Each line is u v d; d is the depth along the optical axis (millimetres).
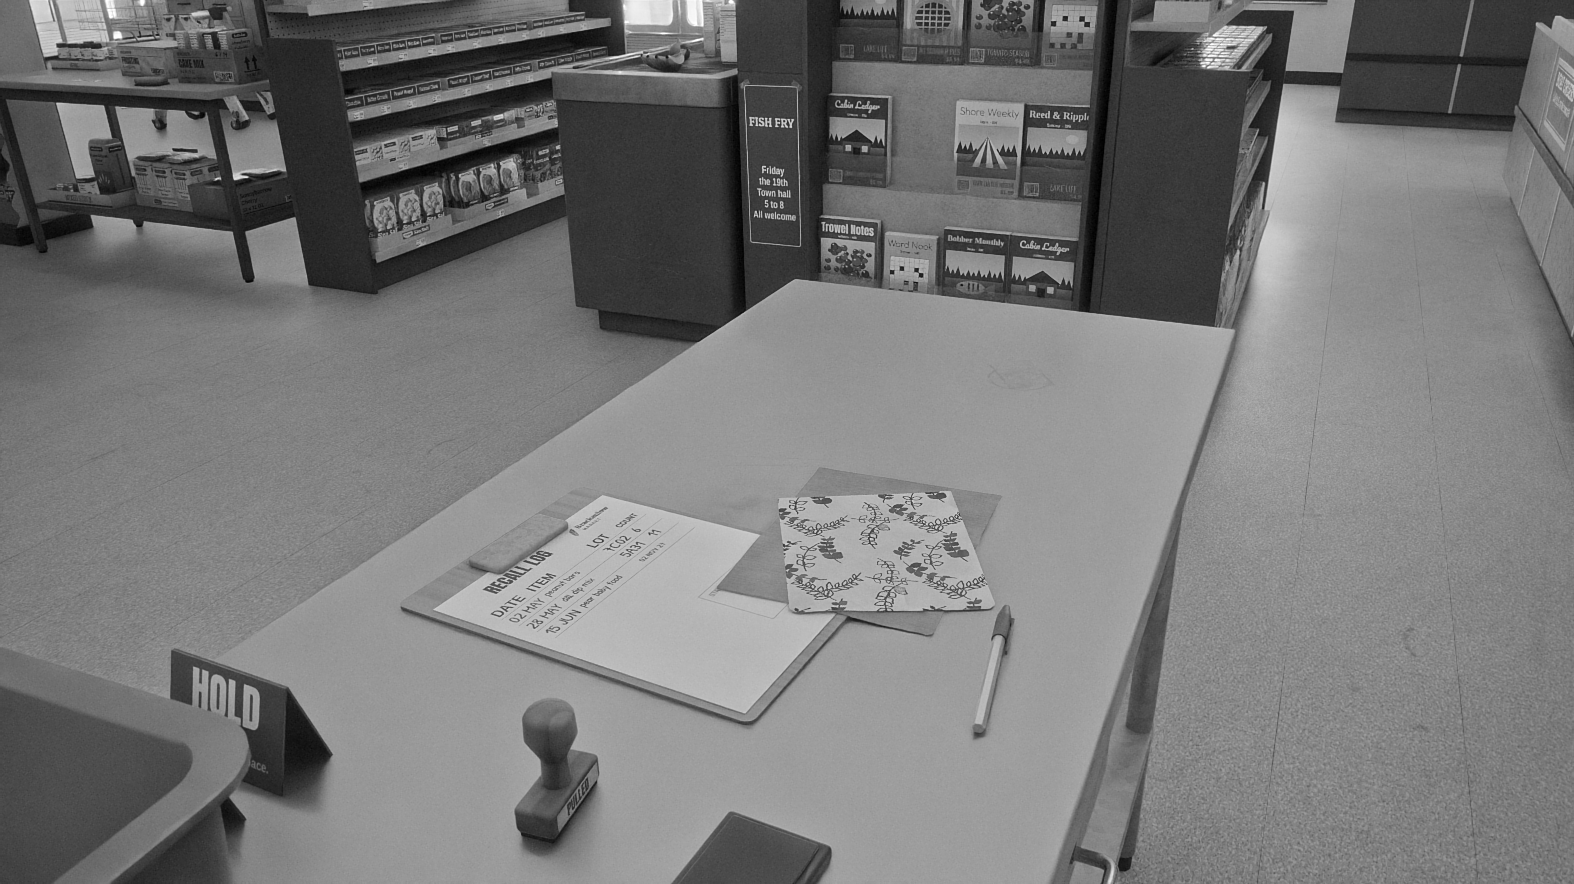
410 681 825
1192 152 3134
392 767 742
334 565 2680
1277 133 7393
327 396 3622
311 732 740
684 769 736
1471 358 3750
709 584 929
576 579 940
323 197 4496
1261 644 2332
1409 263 4731
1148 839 1853
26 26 5241
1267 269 4686
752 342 1455
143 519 2901
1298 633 2365
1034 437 1183
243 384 3728
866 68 3538
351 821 698
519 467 1140
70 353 4026
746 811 701
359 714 792
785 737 763
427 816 701
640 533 1007
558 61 5537
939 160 3555
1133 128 3172
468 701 803
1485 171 6287
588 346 3995
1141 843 1846
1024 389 1299
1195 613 2438
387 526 2846
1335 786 1955
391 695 811
